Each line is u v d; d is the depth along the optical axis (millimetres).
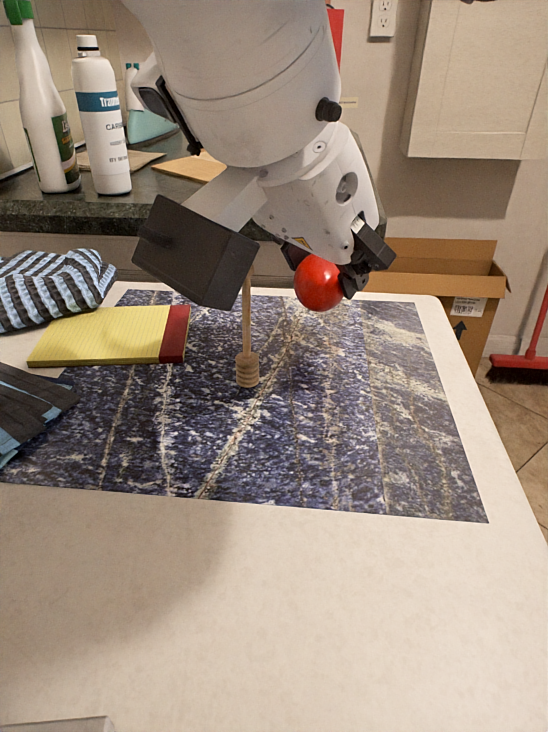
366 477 316
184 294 272
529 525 287
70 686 215
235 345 453
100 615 241
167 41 204
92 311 493
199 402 382
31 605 246
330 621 239
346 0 1344
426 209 1652
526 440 1547
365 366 424
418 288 1584
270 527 285
